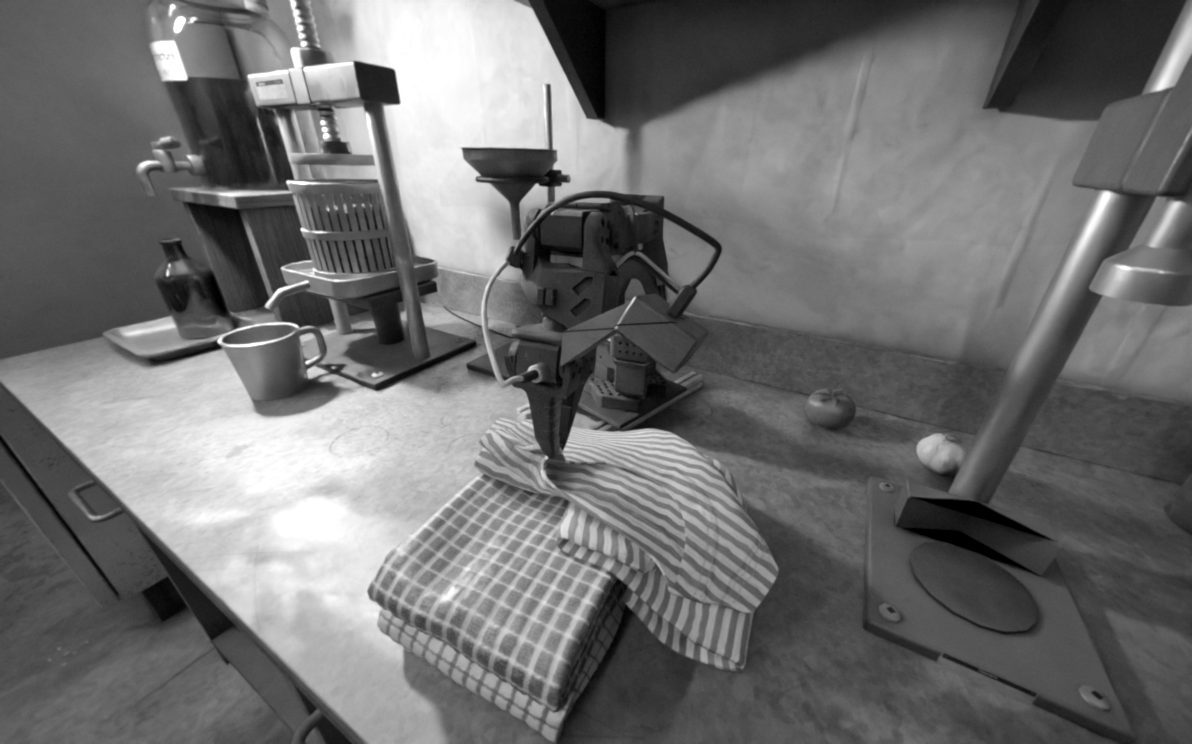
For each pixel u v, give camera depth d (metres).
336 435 0.519
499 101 0.717
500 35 0.672
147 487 0.433
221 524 0.391
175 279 0.718
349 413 0.563
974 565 0.348
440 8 0.705
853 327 0.581
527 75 0.675
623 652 0.296
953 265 0.503
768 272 0.608
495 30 0.673
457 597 0.256
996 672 0.277
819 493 0.442
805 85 0.507
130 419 0.542
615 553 0.279
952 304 0.517
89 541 0.992
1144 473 0.476
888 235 0.523
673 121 0.594
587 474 0.333
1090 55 0.395
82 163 0.856
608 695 0.272
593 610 0.250
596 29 0.570
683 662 0.291
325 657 0.289
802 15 0.485
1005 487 0.456
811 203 0.550
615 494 0.319
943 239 0.498
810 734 0.255
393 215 0.590
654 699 0.270
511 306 0.860
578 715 0.262
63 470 0.930
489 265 0.870
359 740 0.252
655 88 0.590
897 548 0.366
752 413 0.581
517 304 0.849
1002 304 0.494
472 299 0.909
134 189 0.924
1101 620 0.323
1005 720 0.263
